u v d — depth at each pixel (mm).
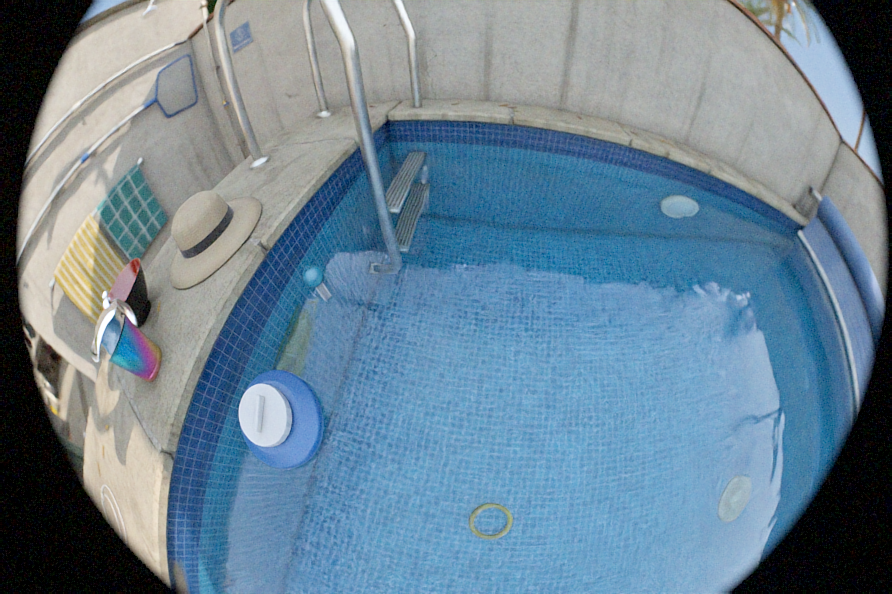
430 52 869
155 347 221
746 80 432
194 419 224
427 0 690
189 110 912
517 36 760
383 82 995
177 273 354
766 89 371
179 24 459
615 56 703
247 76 943
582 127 805
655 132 880
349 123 856
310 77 979
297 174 601
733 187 719
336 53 885
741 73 428
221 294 336
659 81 700
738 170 774
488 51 833
